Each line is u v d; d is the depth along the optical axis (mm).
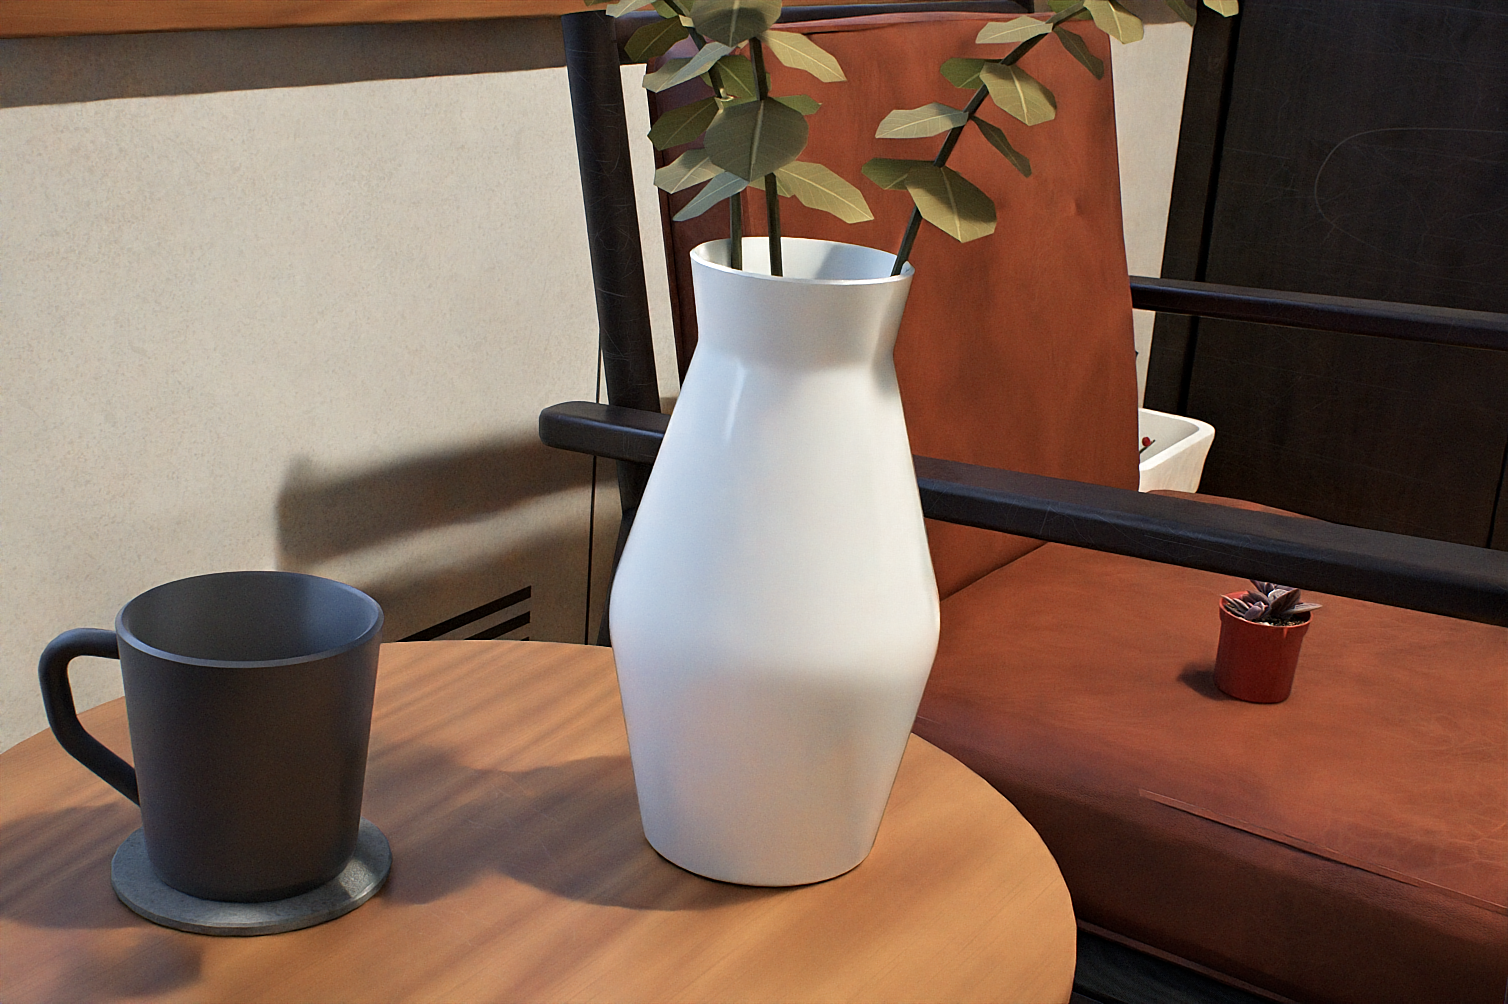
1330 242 2578
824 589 668
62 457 1161
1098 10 669
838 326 659
